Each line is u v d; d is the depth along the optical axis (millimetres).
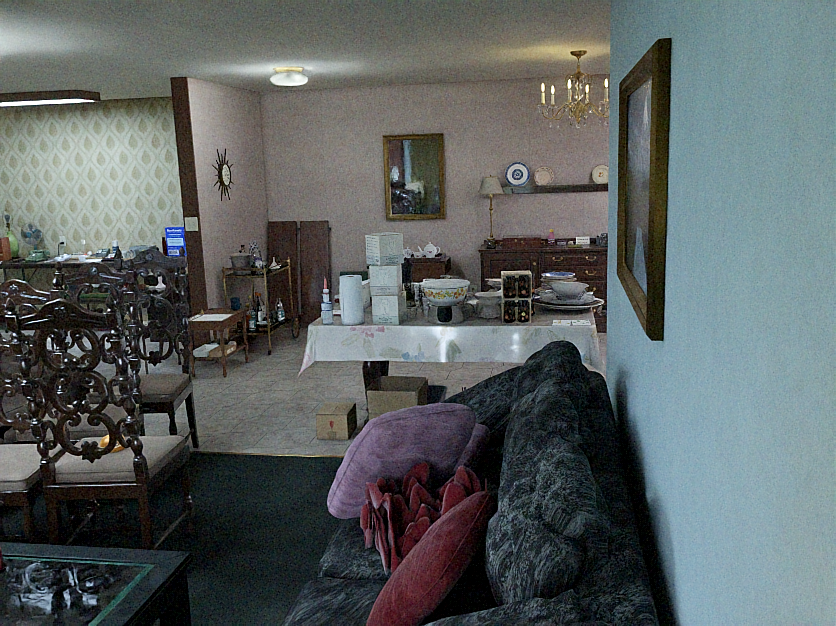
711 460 1370
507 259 7682
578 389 2979
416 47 5361
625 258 2945
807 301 842
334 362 6887
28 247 9050
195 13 3902
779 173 948
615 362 3664
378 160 8180
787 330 915
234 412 5595
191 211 6831
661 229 1933
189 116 6668
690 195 1584
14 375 3633
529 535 1833
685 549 1653
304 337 7913
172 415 4408
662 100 1875
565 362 3025
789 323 907
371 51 5480
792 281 895
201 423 5381
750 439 1092
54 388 3148
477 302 4769
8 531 3868
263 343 7712
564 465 1976
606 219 7911
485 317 4717
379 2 3786
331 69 6468
